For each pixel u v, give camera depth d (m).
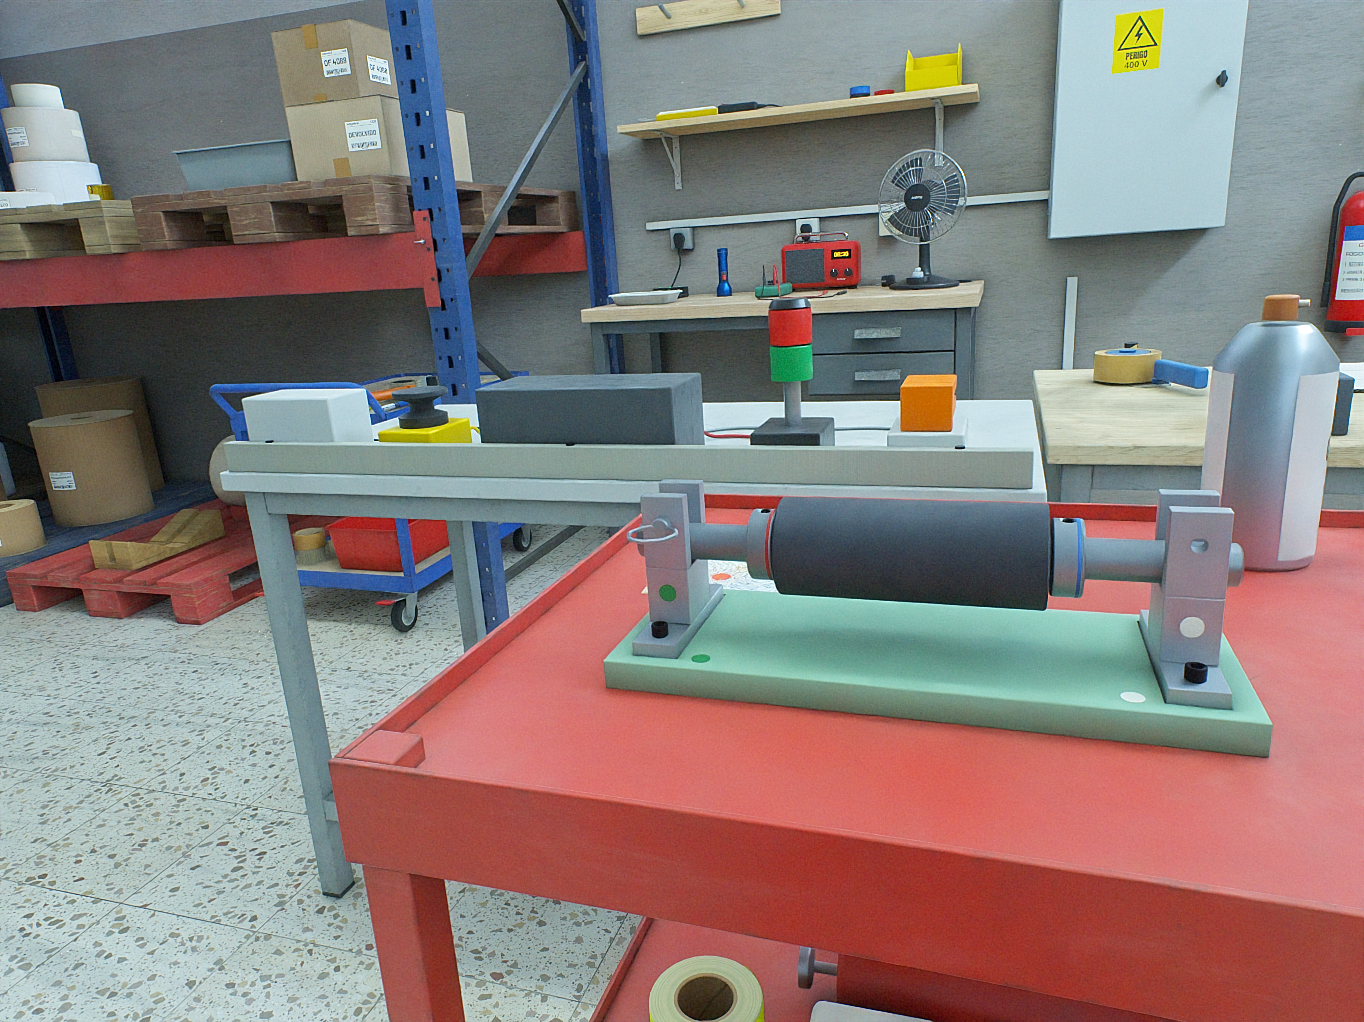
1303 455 0.556
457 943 1.502
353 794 0.405
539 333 3.632
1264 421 0.556
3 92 4.039
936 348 2.602
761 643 0.484
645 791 0.387
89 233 2.656
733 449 1.143
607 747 0.423
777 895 0.348
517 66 3.363
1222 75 2.532
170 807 1.947
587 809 0.366
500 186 2.901
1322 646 0.477
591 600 0.604
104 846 1.831
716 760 0.407
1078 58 2.651
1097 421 1.370
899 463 1.082
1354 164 2.667
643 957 0.757
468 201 2.822
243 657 2.680
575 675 0.498
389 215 2.387
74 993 1.461
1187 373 1.514
